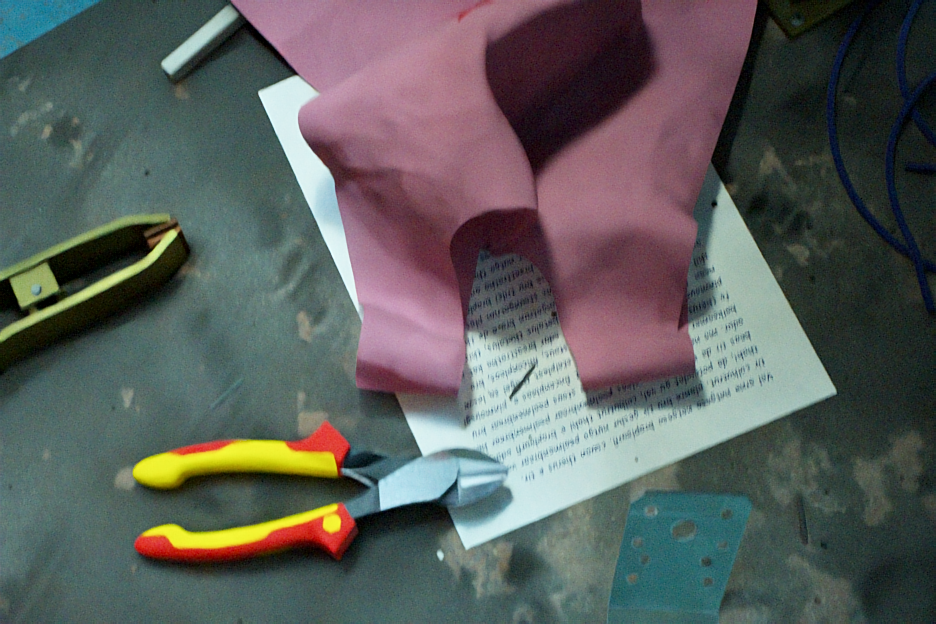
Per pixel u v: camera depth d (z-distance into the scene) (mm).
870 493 459
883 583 452
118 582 483
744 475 465
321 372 491
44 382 503
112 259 511
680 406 472
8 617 485
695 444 469
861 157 485
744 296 478
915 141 483
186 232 510
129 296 500
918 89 480
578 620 461
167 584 481
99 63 530
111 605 482
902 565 452
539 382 480
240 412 492
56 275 506
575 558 466
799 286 477
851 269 476
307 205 506
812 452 464
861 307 473
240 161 513
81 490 493
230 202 510
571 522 469
